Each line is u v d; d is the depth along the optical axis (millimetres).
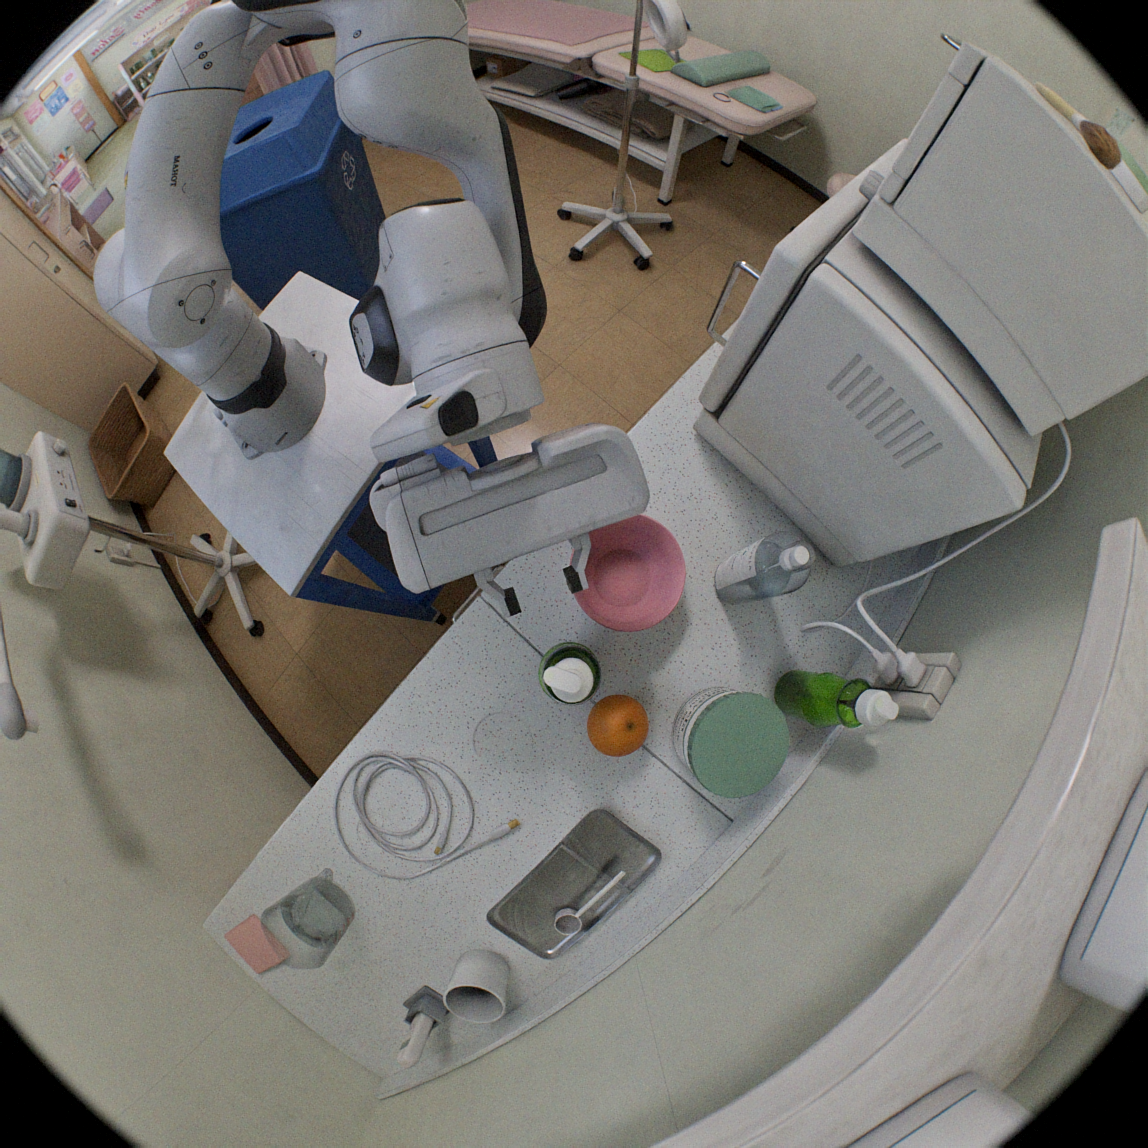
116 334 1167
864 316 280
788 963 287
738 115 1005
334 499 595
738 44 1136
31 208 857
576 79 1507
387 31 172
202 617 1334
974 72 80
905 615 540
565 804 563
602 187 1660
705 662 591
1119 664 59
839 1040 59
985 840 211
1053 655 253
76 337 969
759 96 1019
